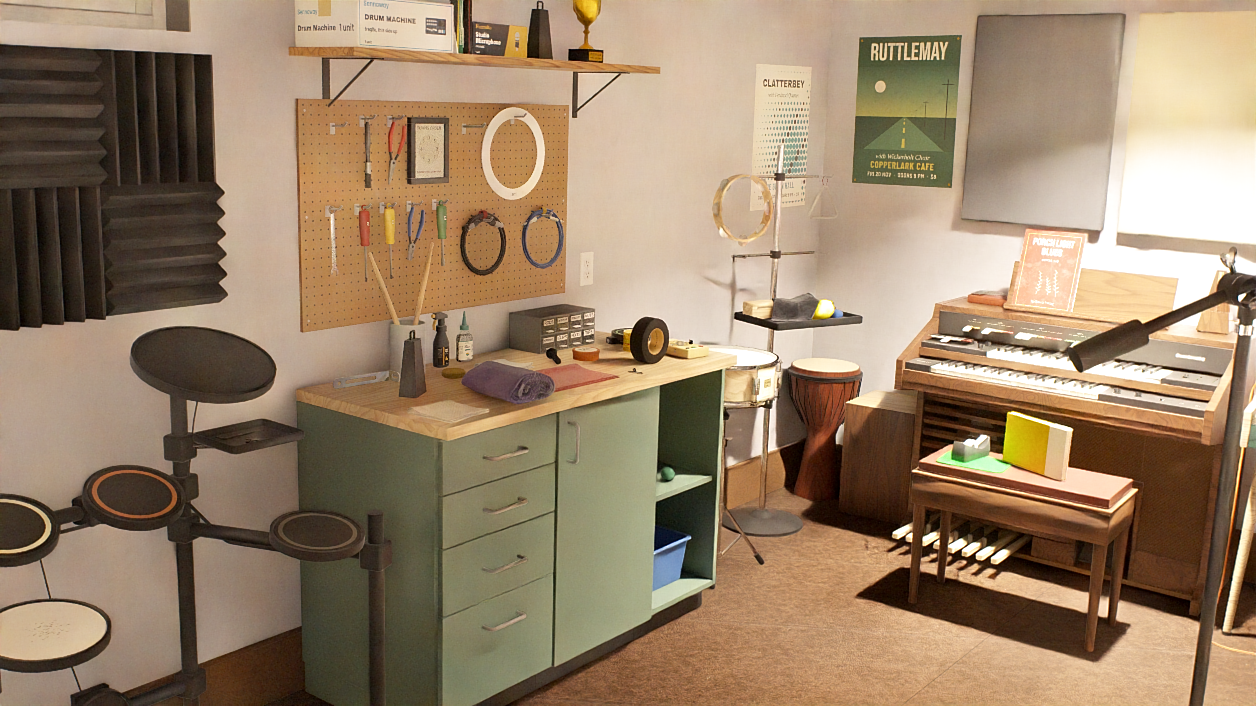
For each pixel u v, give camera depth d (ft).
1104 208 15.524
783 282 17.556
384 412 10.386
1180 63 14.660
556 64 11.963
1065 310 15.202
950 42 16.527
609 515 11.947
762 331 17.304
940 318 15.987
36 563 9.473
